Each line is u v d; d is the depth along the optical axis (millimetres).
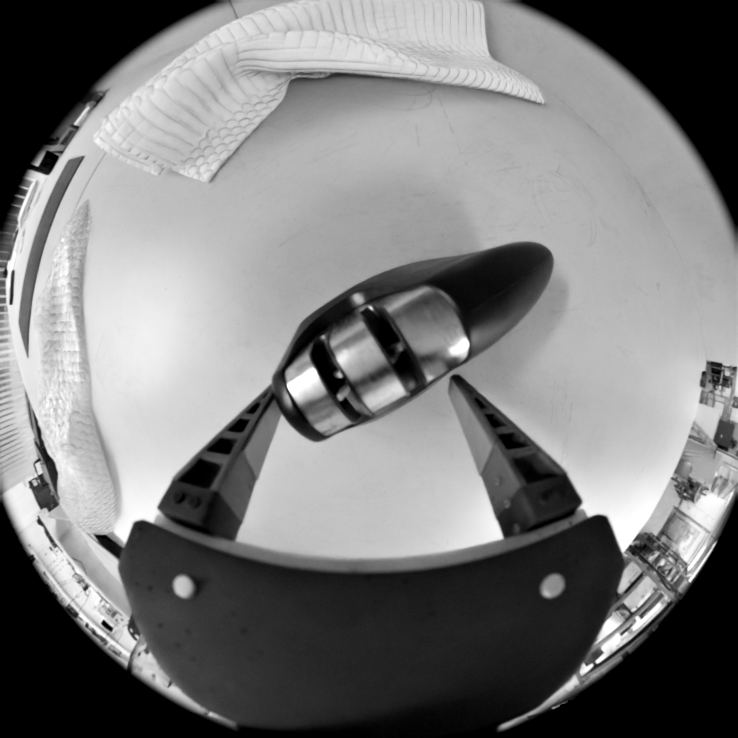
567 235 136
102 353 137
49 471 271
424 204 133
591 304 144
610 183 126
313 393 90
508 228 136
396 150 127
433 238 137
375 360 86
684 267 136
